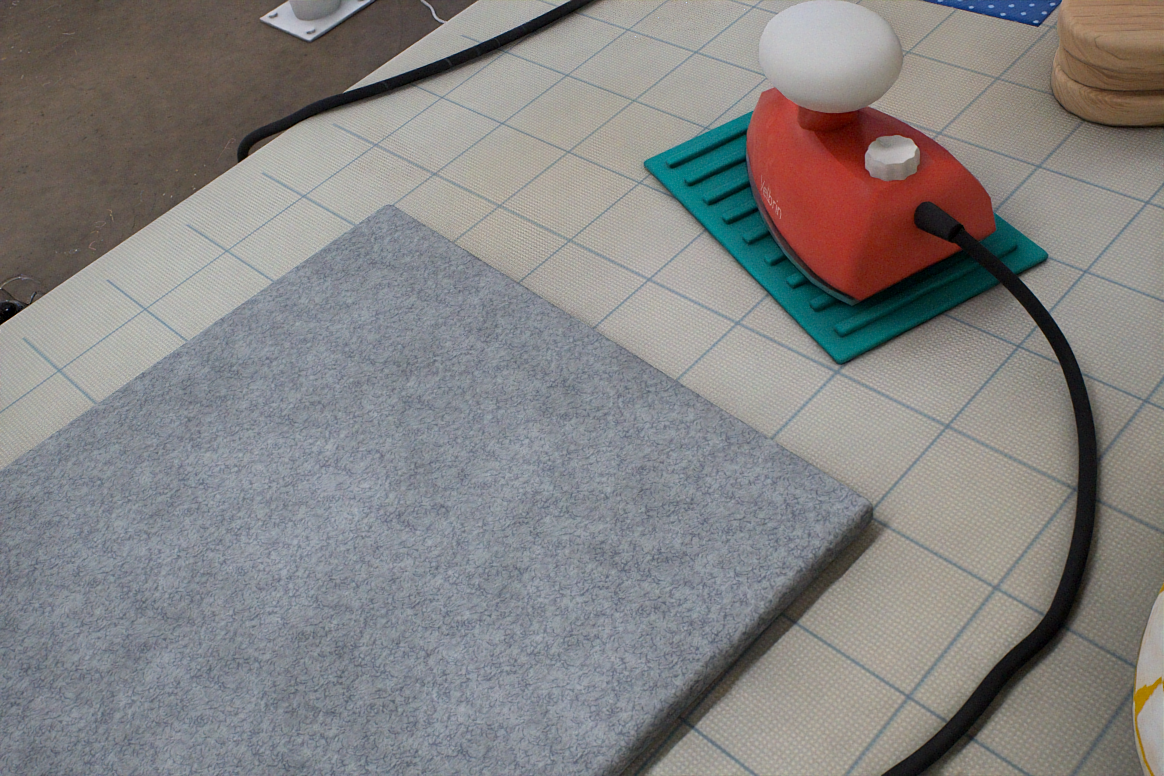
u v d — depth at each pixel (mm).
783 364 483
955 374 462
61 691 427
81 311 599
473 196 600
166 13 2848
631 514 431
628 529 427
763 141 523
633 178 585
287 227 613
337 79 2484
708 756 376
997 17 617
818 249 482
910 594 401
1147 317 463
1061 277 486
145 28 2816
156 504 481
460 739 384
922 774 359
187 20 2802
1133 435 427
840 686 384
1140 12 523
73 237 2274
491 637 407
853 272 470
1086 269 486
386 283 548
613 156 600
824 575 413
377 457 475
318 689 407
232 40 2691
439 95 671
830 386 470
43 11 2990
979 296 487
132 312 590
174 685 419
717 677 394
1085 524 400
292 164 652
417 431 480
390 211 585
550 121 632
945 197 465
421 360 508
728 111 608
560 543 429
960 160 547
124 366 563
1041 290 483
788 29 473
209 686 416
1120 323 463
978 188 469
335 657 414
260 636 427
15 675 436
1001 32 608
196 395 521
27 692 430
